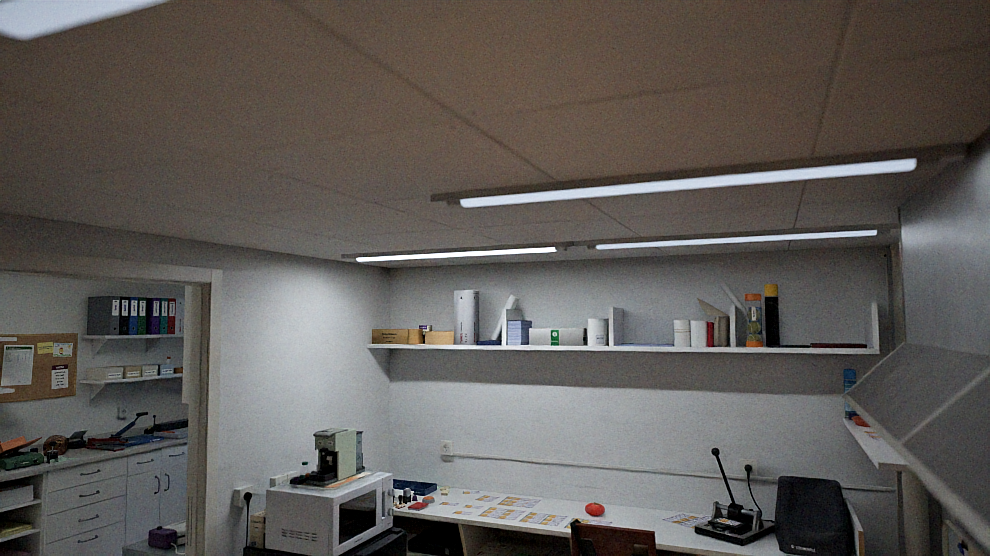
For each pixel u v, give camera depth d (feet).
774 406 11.225
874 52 3.014
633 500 12.072
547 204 6.821
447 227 8.409
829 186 5.990
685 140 4.452
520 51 2.982
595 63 3.124
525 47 2.939
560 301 12.863
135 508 16.523
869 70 3.229
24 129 4.123
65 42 2.861
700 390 11.721
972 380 4.131
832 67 3.197
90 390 17.477
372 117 3.921
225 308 10.054
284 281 11.300
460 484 13.480
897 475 10.425
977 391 3.885
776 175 5.059
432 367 13.903
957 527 9.285
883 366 6.792
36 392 16.175
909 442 4.076
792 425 11.097
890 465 7.266
